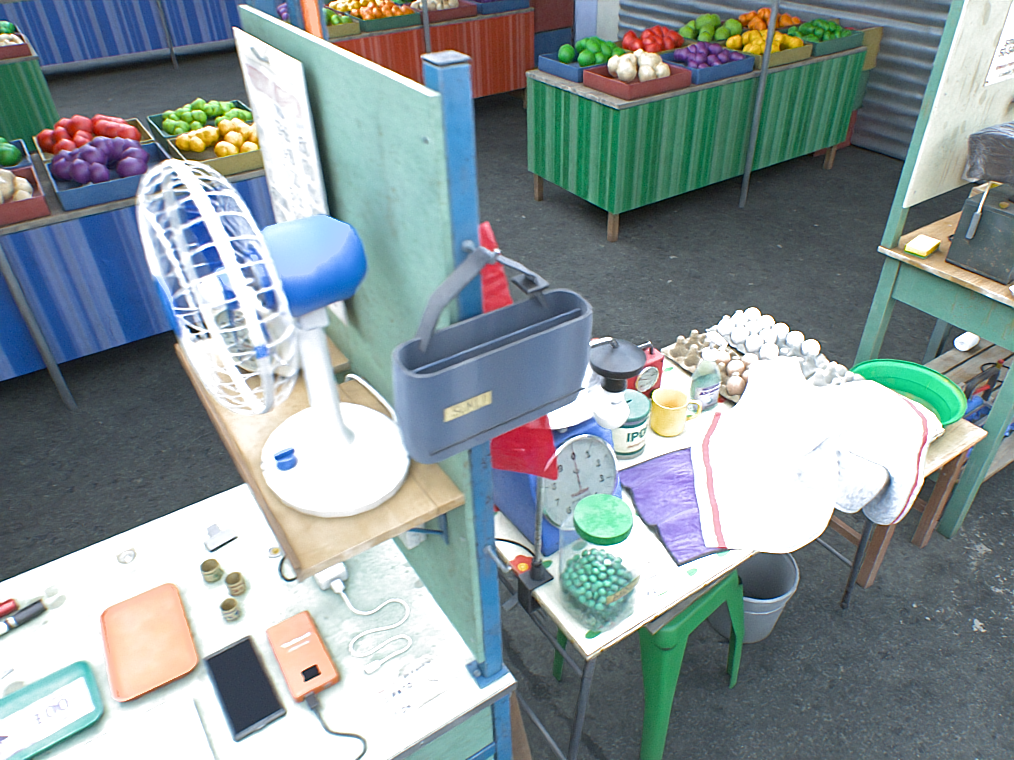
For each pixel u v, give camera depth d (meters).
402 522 0.834
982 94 1.981
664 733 1.724
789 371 1.560
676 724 1.864
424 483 0.883
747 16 4.625
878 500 1.668
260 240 0.663
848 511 1.566
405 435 0.712
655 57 3.718
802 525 1.438
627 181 3.850
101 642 1.170
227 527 1.360
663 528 1.443
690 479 1.557
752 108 4.102
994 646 2.017
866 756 1.788
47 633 1.186
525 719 1.884
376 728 1.046
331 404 0.849
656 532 1.456
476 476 0.863
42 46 6.833
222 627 1.187
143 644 1.161
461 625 1.076
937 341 2.866
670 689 1.645
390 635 1.167
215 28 7.534
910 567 2.238
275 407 1.009
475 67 5.591
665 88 3.717
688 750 1.811
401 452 0.896
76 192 2.684
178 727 1.022
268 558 1.299
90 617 1.209
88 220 2.728
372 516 0.842
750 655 2.014
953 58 1.825
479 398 0.697
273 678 1.112
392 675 1.111
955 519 2.275
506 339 0.716
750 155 4.197
